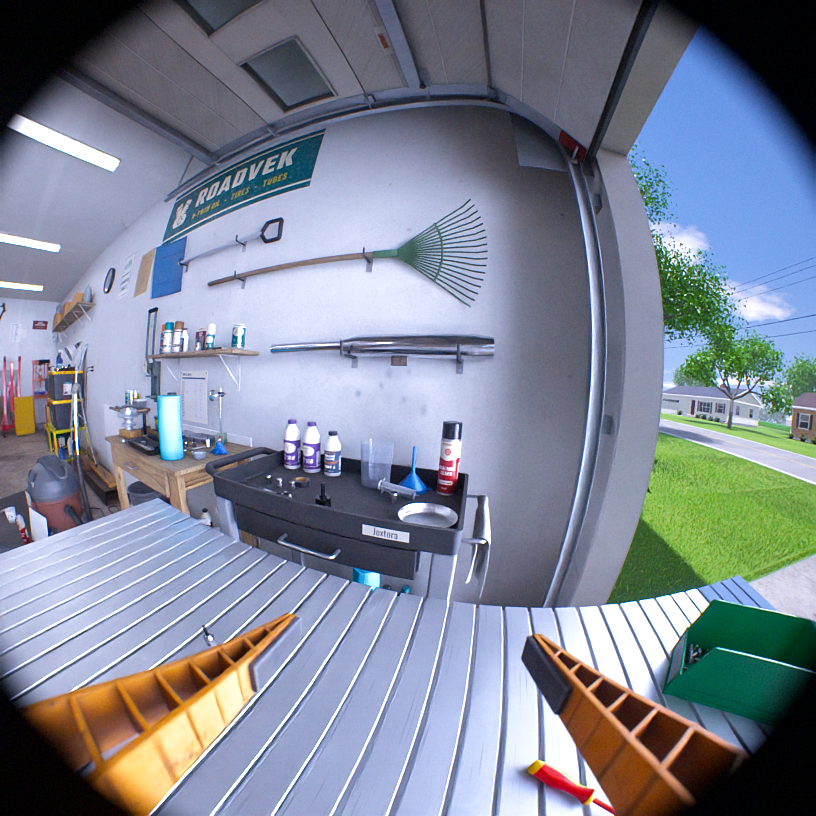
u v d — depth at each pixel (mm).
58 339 2842
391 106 788
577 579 791
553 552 1048
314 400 1239
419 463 1152
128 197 1263
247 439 1342
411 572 625
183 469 882
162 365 1523
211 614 371
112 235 1724
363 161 1085
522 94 545
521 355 1024
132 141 677
